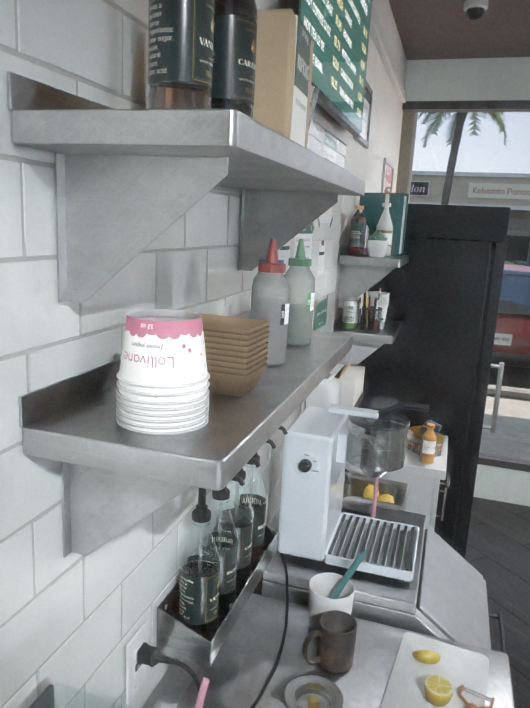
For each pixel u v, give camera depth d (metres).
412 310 2.852
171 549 1.120
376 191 3.255
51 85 0.661
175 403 0.659
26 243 0.651
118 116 0.564
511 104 3.775
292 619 1.463
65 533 0.774
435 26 3.240
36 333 0.683
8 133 0.607
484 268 2.722
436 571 1.705
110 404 0.763
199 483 0.611
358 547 1.672
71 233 0.703
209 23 0.676
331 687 1.192
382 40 2.658
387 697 1.222
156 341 0.649
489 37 3.376
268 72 0.866
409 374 2.912
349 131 2.101
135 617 1.007
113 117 0.566
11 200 0.622
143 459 0.626
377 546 1.682
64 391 0.734
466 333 2.797
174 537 1.127
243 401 0.804
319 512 1.572
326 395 1.993
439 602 1.580
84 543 0.782
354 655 1.351
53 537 0.758
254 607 1.501
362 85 2.138
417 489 2.467
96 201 0.686
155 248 0.930
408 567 1.549
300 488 1.576
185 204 0.654
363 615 1.511
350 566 1.458
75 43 0.692
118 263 0.692
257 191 1.259
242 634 1.401
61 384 0.727
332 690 1.184
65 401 0.738
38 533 0.728
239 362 0.796
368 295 2.561
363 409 1.626
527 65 3.714
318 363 1.046
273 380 0.919
